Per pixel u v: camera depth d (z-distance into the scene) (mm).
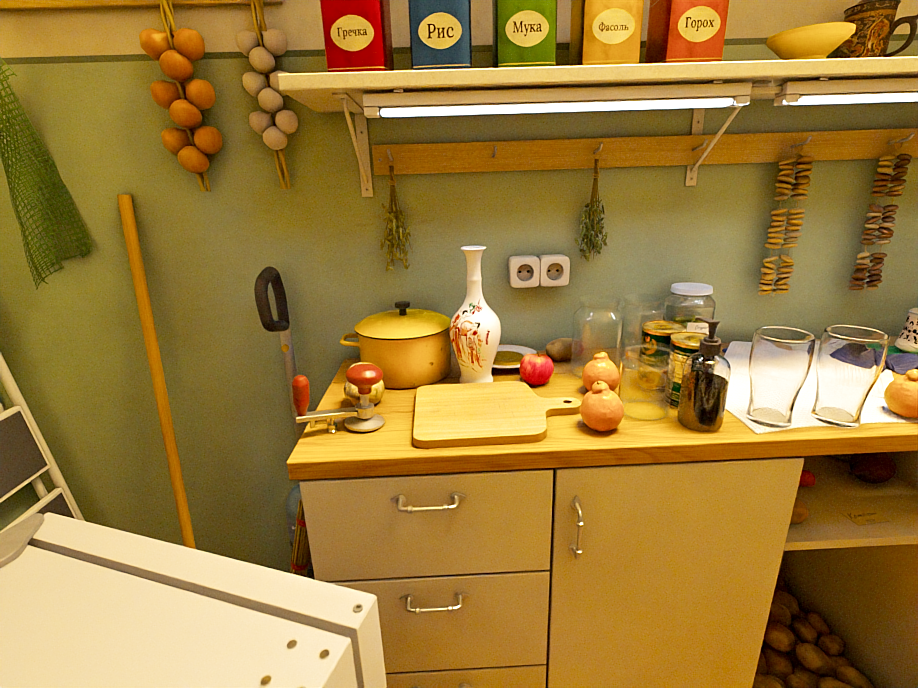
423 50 805
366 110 791
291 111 958
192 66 928
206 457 1250
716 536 807
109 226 1058
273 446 1247
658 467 759
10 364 1151
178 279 1101
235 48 959
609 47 812
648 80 781
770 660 1168
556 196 1071
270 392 1198
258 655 422
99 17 934
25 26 935
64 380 1169
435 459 739
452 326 944
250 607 486
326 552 789
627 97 799
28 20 932
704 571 830
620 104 803
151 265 1088
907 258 1145
